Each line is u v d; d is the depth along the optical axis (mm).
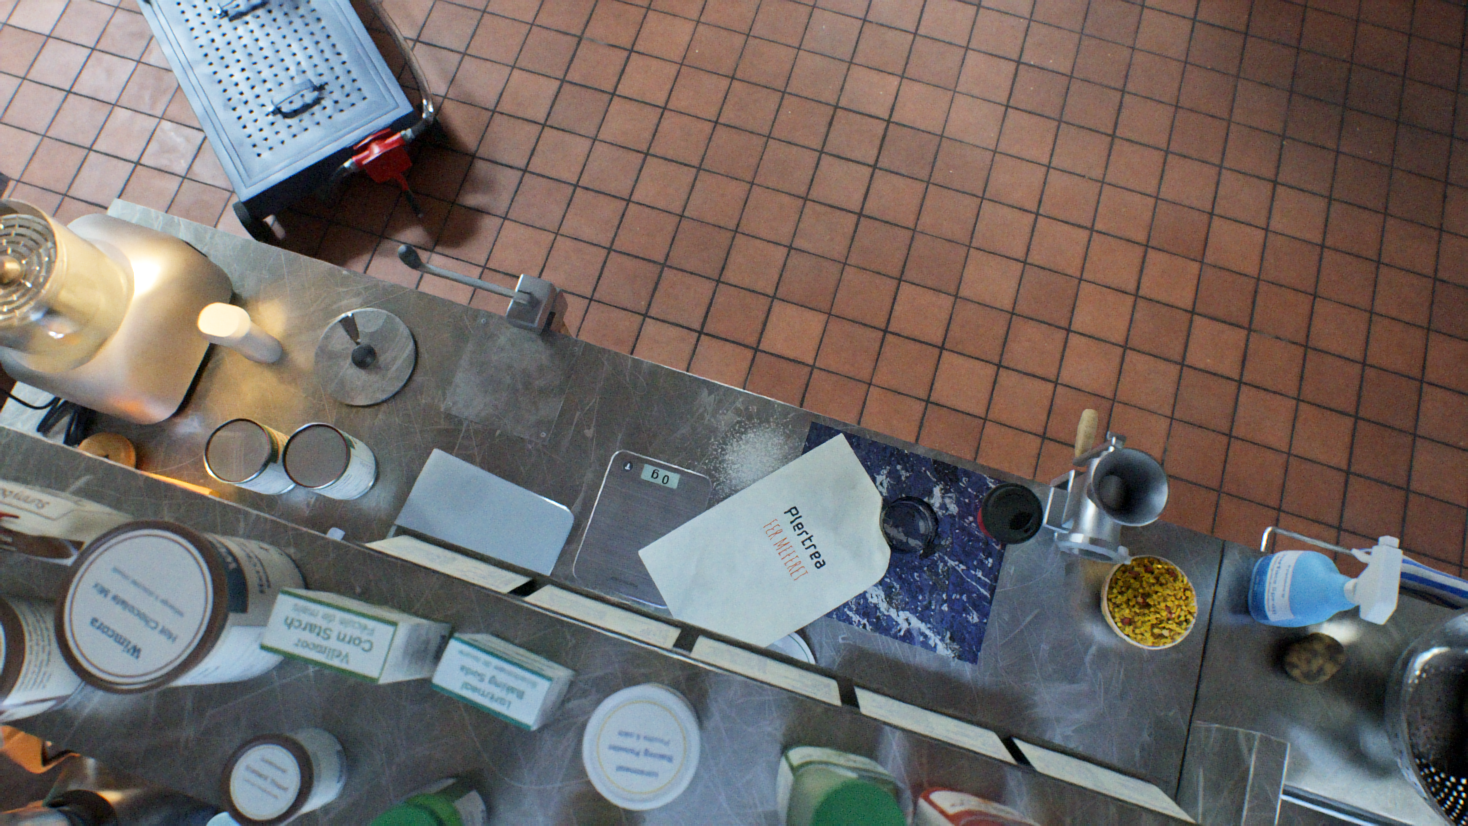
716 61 2664
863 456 1447
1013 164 2566
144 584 692
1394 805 1306
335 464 1341
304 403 1485
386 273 2512
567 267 2507
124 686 673
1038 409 2387
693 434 1462
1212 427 2368
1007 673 1363
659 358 2438
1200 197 2533
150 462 1465
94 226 1375
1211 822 1215
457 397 1480
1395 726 1220
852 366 2424
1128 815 787
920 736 830
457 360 1499
